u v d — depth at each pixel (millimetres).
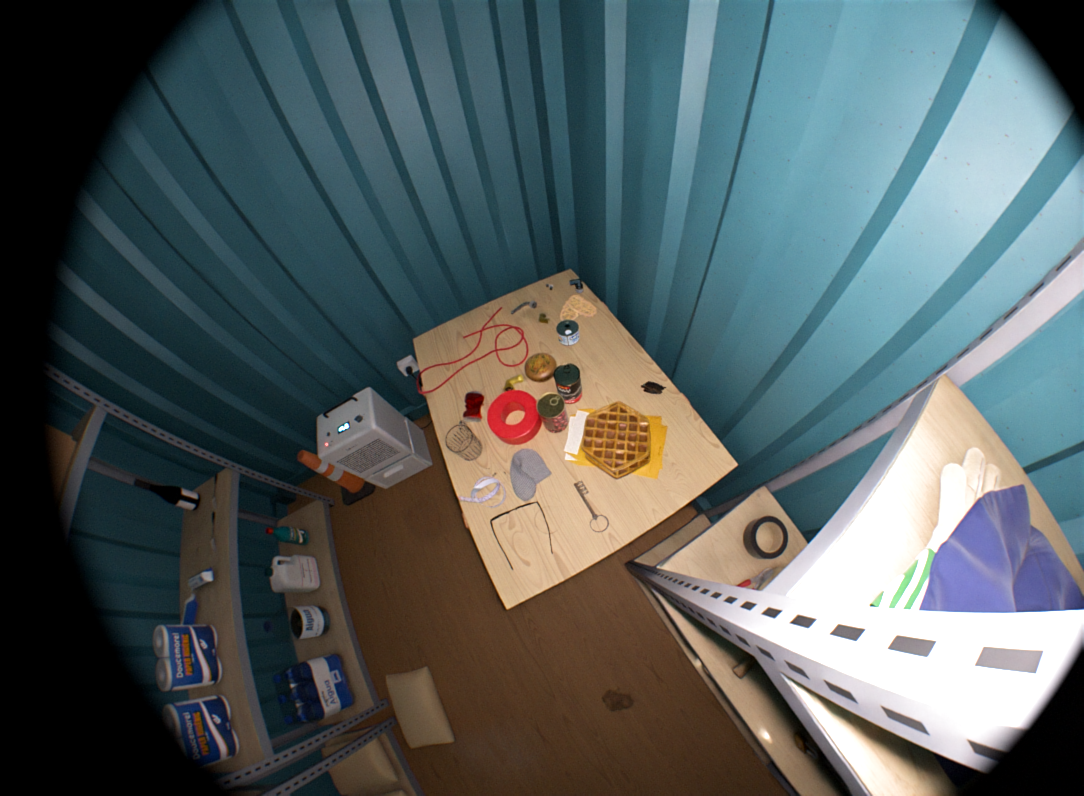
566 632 1087
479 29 522
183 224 393
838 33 175
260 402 973
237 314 697
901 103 185
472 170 902
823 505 592
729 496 1098
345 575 1160
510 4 509
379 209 810
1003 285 178
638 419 794
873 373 400
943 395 240
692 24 310
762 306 589
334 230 767
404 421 1389
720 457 781
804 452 643
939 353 287
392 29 417
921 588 122
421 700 807
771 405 649
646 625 1095
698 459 781
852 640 81
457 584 1193
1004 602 75
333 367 1110
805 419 572
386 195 797
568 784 683
